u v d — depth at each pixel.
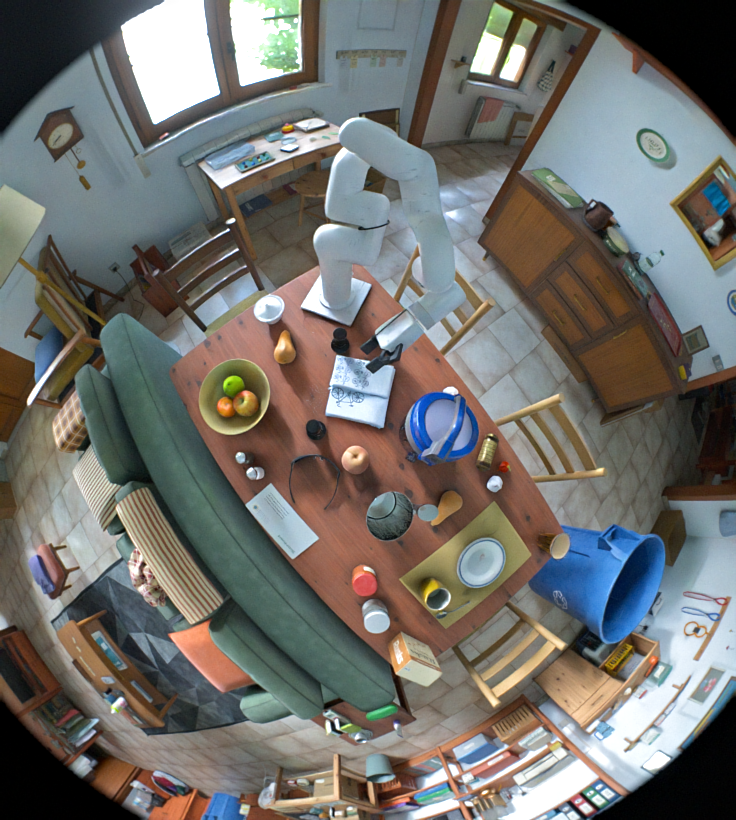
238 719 1.178
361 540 0.821
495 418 1.704
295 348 0.901
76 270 1.104
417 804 0.627
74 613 1.153
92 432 0.675
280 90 0.966
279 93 0.952
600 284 1.123
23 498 1.262
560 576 1.203
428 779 0.964
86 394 0.693
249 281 1.736
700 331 0.842
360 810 0.542
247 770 0.988
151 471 0.760
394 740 1.237
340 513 0.830
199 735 1.061
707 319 0.773
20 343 0.986
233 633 0.642
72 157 0.432
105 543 1.353
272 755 1.101
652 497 1.724
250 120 1.081
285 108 1.117
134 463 0.776
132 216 1.167
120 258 1.366
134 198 1.060
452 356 1.747
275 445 0.848
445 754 1.196
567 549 0.751
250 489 0.820
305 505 0.826
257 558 0.777
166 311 1.610
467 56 0.912
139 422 0.775
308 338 0.910
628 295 1.019
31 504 1.274
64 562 1.248
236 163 1.077
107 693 0.679
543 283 1.521
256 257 1.748
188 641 0.864
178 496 0.751
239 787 0.852
